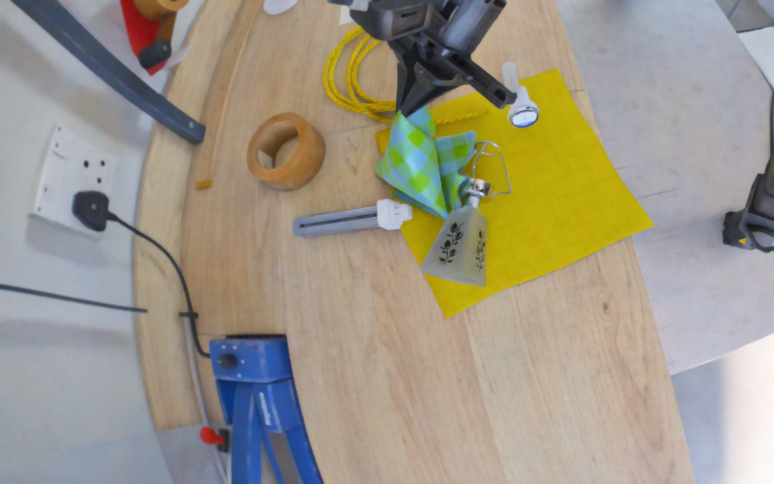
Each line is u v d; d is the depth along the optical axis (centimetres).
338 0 16.8
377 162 44.4
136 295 24.4
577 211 43.7
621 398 35.1
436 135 46.5
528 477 30.4
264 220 39.6
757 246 33.4
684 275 46.8
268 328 34.1
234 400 27.5
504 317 38.1
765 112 59.1
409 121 33.8
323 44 52.0
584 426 33.5
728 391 109.0
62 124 15.8
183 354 29.1
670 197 51.3
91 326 15.4
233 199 40.2
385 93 48.7
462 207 42.9
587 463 31.5
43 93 12.0
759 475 93.2
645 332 38.4
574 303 39.3
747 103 59.5
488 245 41.3
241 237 38.2
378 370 34.2
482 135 46.9
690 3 69.3
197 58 43.7
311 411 30.7
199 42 43.9
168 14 30.3
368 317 36.6
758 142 56.4
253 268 36.9
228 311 33.9
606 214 43.8
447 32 26.2
